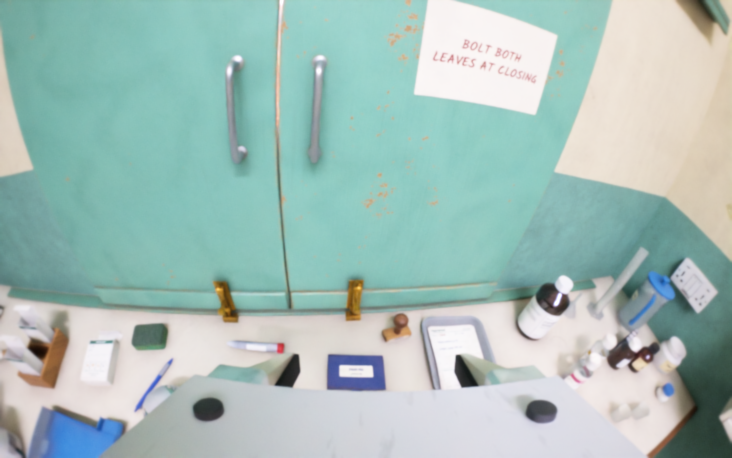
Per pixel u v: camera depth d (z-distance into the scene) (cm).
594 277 82.3
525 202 49.7
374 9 26.5
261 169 37.7
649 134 46.5
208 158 34.9
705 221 48.4
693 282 50.6
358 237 48.7
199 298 51.2
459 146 40.3
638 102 40.9
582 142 46.4
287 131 34.9
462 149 40.7
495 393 5.2
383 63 31.1
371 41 29.1
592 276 81.4
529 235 61.3
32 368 27.0
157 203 37.2
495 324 63.9
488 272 61.5
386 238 49.9
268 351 51.6
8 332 33.2
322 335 56.5
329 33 27.7
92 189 32.4
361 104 34.3
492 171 44.1
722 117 37.8
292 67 29.7
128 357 42.7
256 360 49.7
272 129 34.3
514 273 70.0
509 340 60.6
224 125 32.5
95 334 43.6
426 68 32.1
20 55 14.9
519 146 41.6
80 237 37.0
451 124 37.8
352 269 53.6
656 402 46.0
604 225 64.7
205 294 50.7
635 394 48.6
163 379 41.9
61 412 28.6
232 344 49.9
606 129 44.9
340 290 57.0
